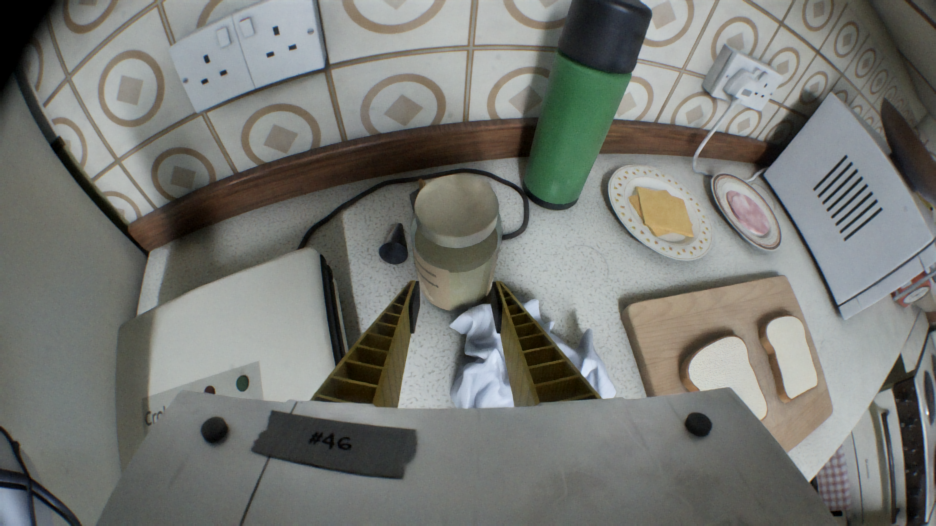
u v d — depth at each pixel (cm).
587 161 33.5
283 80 24.2
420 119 35.6
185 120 21.5
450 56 28.8
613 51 21.0
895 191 24.3
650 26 27.8
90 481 13.3
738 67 30.7
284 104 26.8
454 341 33.0
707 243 40.6
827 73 31.1
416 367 31.6
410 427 5.8
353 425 5.6
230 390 20.0
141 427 16.9
